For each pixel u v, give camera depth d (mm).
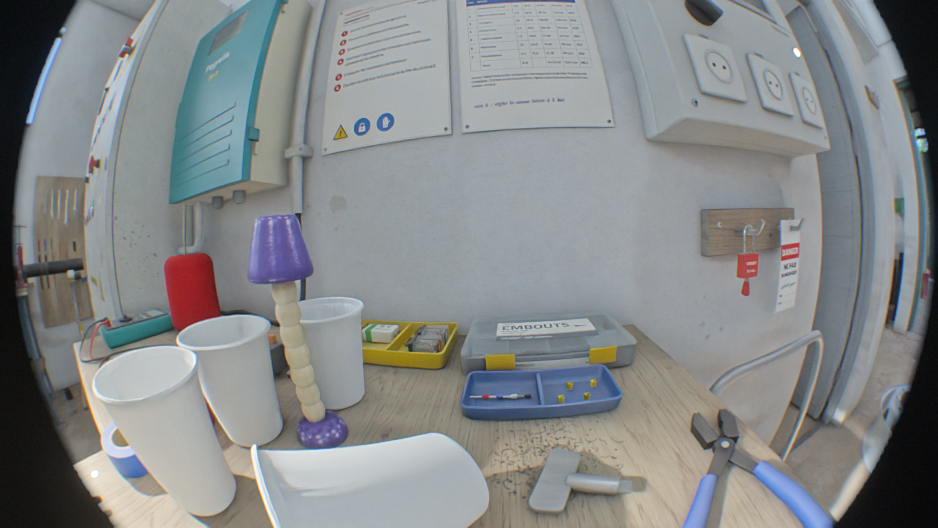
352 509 56
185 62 349
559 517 92
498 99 364
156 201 345
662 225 346
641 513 79
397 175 389
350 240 402
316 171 405
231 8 439
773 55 199
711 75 217
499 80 362
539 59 353
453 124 376
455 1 366
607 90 344
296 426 164
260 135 337
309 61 380
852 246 390
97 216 222
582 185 359
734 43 212
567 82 350
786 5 453
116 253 231
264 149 349
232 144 308
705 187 333
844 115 330
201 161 320
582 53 345
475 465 98
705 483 72
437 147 380
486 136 371
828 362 439
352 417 189
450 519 72
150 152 312
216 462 72
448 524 70
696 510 59
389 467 81
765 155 309
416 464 87
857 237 357
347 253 404
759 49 204
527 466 136
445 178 380
